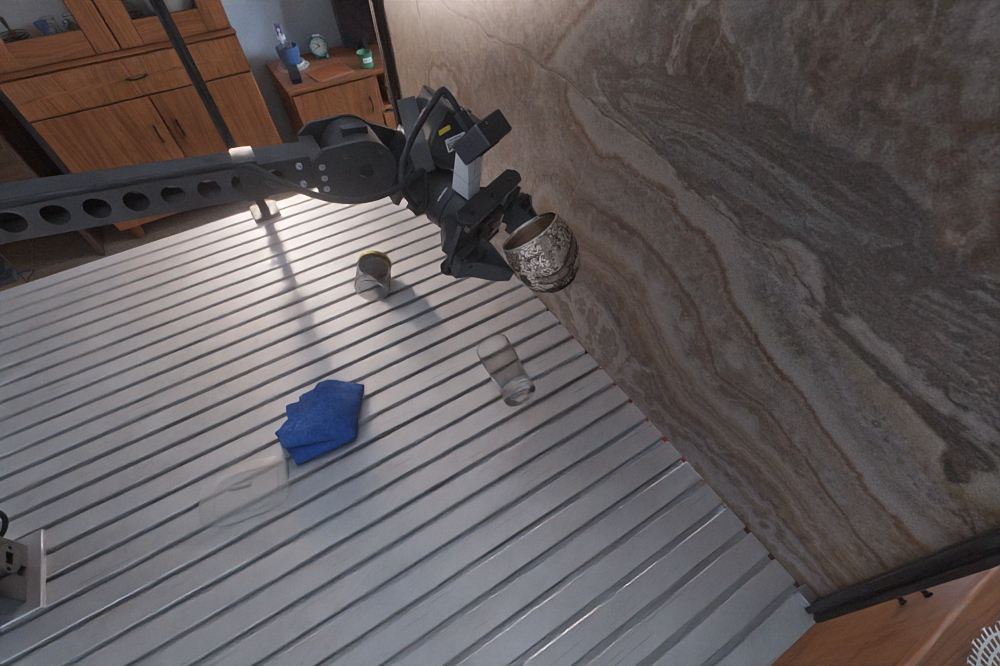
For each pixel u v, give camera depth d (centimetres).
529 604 62.2
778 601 62.4
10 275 223.9
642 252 60.9
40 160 216.8
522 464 74.0
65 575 64.5
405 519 68.6
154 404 81.4
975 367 34.0
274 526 68.2
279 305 95.7
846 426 45.6
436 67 90.5
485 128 43.2
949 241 32.1
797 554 60.2
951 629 59.7
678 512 68.7
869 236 36.3
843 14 31.7
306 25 252.4
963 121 28.8
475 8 70.0
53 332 92.1
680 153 48.7
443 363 86.0
